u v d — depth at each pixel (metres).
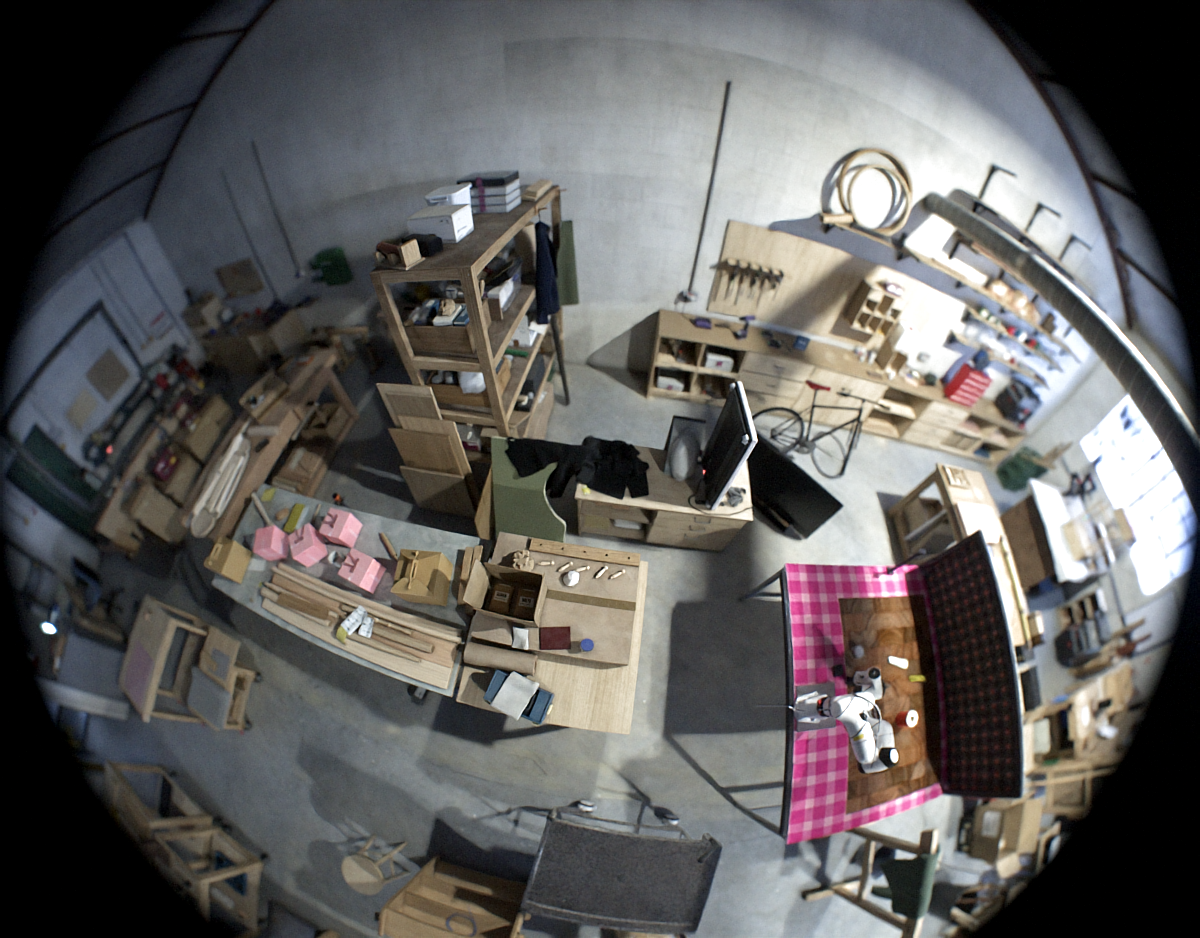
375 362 4.197
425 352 1.962
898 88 1.228
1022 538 2.532
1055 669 1.781
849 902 0.943
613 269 3.257
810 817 1.142
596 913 0.944
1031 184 1.169
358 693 2.095
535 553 1.892
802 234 2.576
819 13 0.982
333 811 1.478
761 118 1.850
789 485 2.839
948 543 2.598
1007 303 2.075
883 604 1.855
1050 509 2.192
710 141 2.110
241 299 3.688
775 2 1.021
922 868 0.683
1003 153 1.142
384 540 1.957
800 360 3.190
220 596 2.310
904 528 2.962
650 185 2.519
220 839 0.863
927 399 3.233
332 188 2.531
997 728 0.914
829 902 1.092
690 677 2.353
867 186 2.018
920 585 1.913
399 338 1.789
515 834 1.621
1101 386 1.929
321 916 0.825
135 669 1.080
